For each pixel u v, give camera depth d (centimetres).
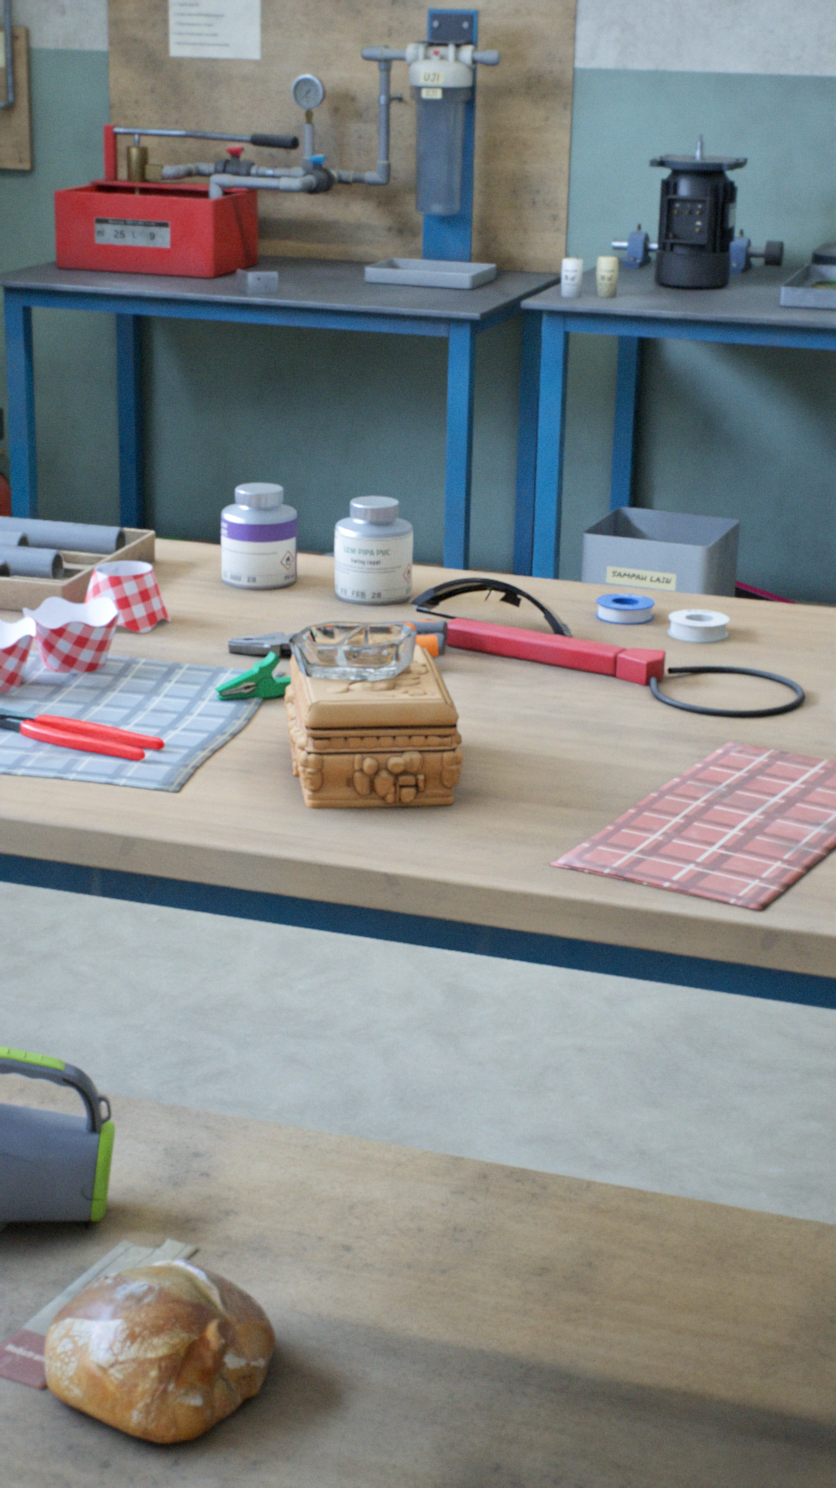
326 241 474.1
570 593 218.8
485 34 451.1
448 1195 236.4
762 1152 283.0
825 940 142.8
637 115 446.9
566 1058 306.2
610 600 211.0
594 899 147.2
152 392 497.2
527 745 175.9
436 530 486.0
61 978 326.9
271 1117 288.9
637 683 191.4
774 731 180.4
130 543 227.4
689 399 460.4
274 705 184.0
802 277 417.3
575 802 164.1
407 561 213.6
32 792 163.8
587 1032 313.8
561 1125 288.5
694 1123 289.7
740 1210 234.8
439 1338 211.9
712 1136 286.6
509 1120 289.4
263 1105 291.9
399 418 481.1
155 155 480.3
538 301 394.0
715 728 180.8
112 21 474.5
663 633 206.3
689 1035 313.6
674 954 150.7
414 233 467.7
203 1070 300.7
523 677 192.7
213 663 194.7
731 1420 200.9
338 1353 209.3
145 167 459.9
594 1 443.0
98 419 503.3
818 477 456.9
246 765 170.2
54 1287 218.7
